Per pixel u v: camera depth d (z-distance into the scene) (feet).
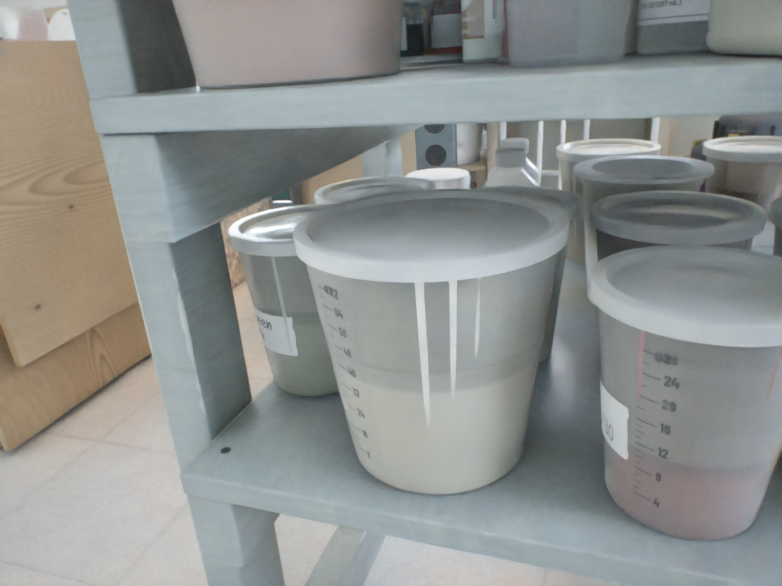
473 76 0.900
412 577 2.853
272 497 1.317
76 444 4.068
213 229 1.462
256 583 1.770
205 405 1.477
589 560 1.102
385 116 0.911
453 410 1.148
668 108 0.785
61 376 4.323
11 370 3.940
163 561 3.050
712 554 1.074
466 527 1.175
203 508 1.420
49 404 4.239
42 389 4.176
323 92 0.929
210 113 1.007
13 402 3.967
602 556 1.091
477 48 1.516
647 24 1.273
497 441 1.228
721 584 1.031
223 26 1.013
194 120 1.022
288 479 1.345
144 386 4.751
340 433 1.495
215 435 1.525
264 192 1.438
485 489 1.271
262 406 1.637
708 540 1.104
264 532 1.544
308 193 7.780
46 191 4.002
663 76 0.773
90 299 4.379
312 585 2.066
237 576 1.683
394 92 0.893
